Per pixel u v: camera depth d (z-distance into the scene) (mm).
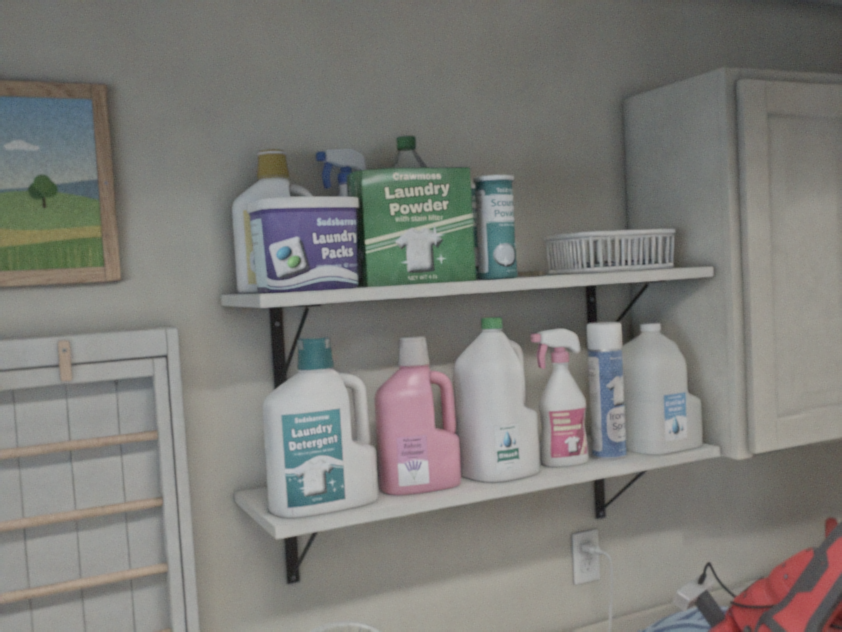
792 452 2199
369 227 1459
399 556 1735
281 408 1372
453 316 1772
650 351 1703
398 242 1479
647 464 1655
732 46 2075
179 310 1536
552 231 1869
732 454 1711
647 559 2007
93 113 1450
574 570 1913
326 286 1406
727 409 1719
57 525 1450
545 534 1884
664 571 2030
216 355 1566
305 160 1628
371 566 1709
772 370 1704
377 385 1704
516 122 1823
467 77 1770
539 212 1854
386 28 1691
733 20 2074
